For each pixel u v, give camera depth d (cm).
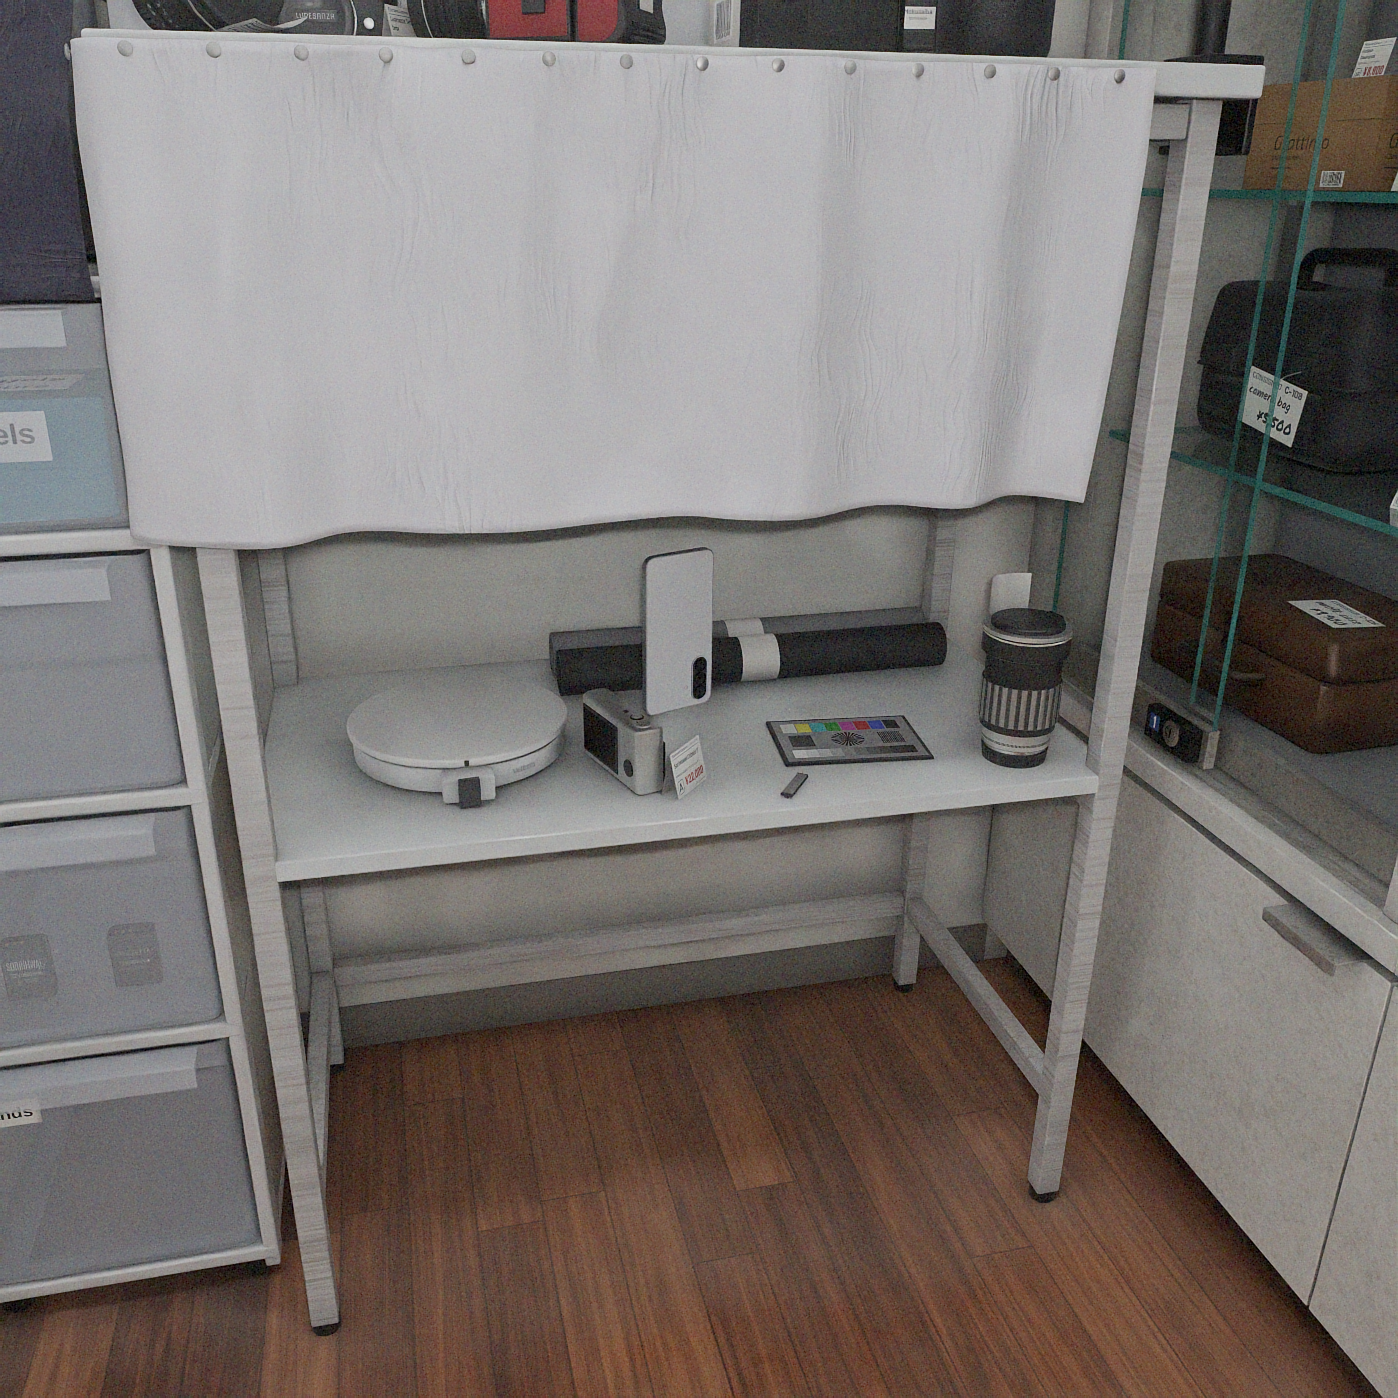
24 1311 119.8
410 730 113.3
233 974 110.0
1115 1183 136.4
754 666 133.1
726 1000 166.4
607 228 85.0
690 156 84.6
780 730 122.5
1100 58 129.7
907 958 166.2
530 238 83.5
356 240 82.3
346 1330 118.2
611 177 84.1
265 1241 121.3
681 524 141.6
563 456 89.8
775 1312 120.5
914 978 167.8
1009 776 114.2
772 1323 119.4
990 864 168.1
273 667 132.0
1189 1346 117.2
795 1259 126.5
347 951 151.9
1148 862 131.5
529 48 80.2
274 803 108.2
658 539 141.6
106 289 80.5
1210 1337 118.2
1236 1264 126.2
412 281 83.0
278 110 77.6
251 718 94.0
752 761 116.7
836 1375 114.2
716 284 88.1
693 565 123.0
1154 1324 119.5
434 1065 153.8
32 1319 119.0
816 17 92.6
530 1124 144.3
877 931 169.4
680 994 165.5
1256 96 92.5
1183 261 97.8
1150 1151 140.9
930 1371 114.6
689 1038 159.0
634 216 85.3
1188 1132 128.4
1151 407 101.9
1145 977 133.8
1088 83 89.0
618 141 83.2
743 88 83.7
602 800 109.2
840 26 93.4
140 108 75.9
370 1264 125.5
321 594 135.1
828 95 83.6
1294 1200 113.1
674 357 90.3
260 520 85.1
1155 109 93.1
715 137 84.6
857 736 121.3
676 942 157.1
